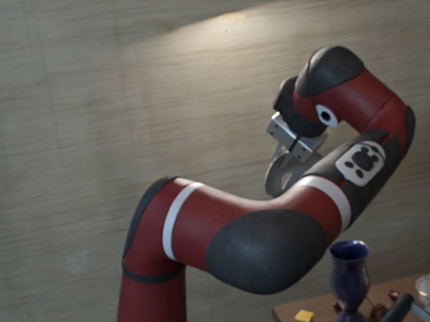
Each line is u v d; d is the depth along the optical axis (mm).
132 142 1704
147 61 1643
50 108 1628
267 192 1450
